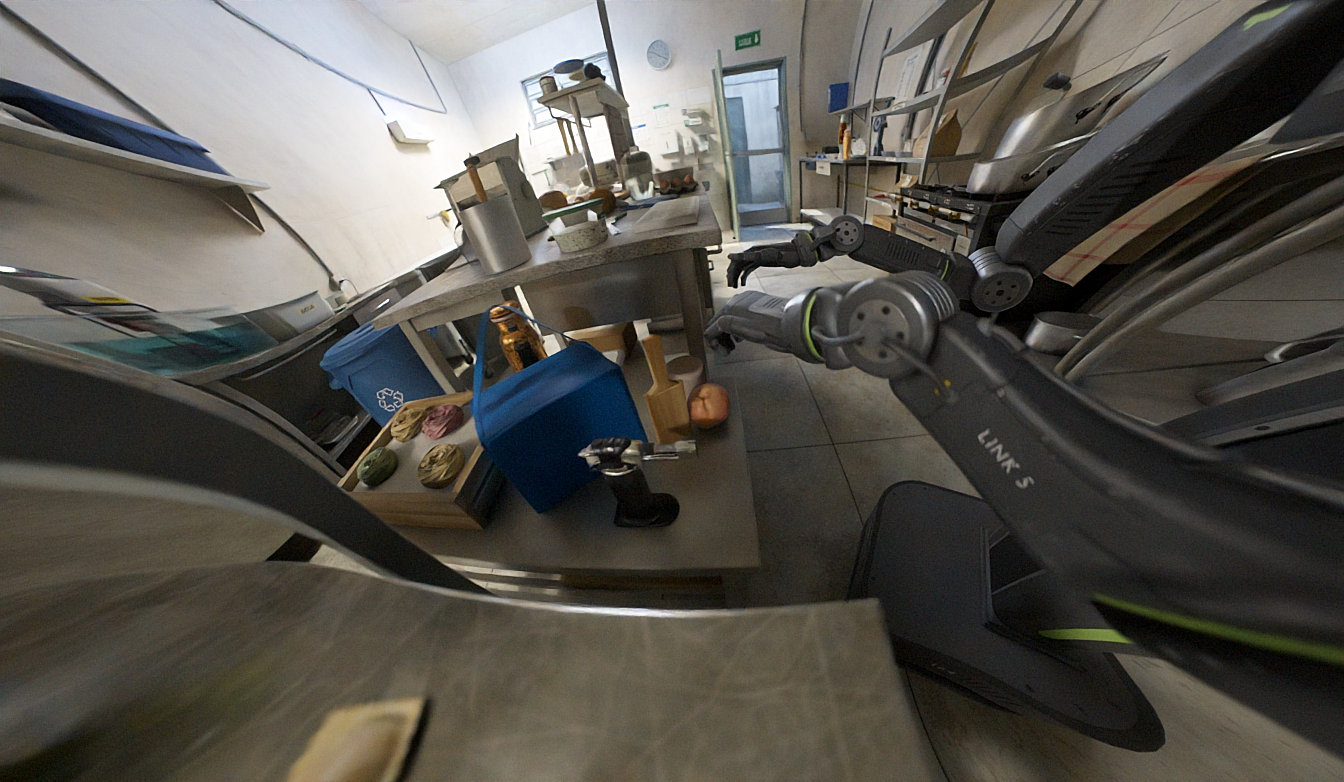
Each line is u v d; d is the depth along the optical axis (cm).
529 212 95.2
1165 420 73.5
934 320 15.4
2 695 15.8
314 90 184.0
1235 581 10.3
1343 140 62.0
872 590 60.3
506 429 39.3
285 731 11.2
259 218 148.7
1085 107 106.4
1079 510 11.9
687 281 57.9
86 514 85.4
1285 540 9.7
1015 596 44.5
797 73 280.7
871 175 291.1
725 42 267.1
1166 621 11.4
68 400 14.8
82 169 125.2
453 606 14.4
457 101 299.3
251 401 113.0
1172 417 73.9
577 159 365.7
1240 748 52.0
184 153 131.2
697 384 58.5
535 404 41.8
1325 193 64.8
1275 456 27.7
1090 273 114.8
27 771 13.0
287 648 13.7
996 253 40.6
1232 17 104.2
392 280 198.6
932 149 158.7
